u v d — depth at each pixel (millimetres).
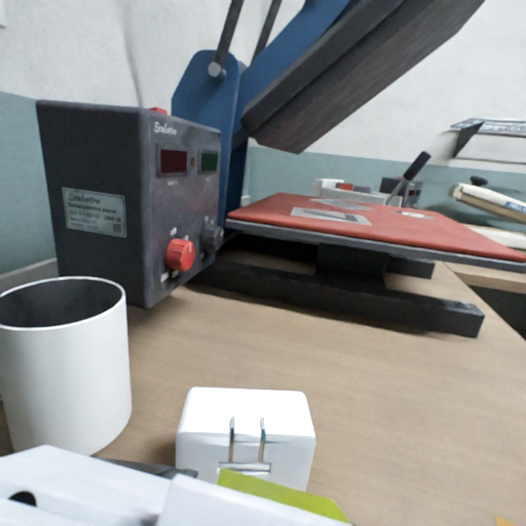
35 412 195
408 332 445
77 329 186
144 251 262
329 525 57
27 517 55
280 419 189
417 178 1207
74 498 64
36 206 416
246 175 1324
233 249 747
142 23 553
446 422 289
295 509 60
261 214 443
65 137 245
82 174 252
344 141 1227
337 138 1230
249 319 436
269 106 368
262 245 744
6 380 190
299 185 1321
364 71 389
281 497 65
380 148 1205
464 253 376
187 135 290
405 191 918
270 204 547
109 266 274
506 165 1126
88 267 280
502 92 1066
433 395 322
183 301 467
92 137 240
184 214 312
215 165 362
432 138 1154
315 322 446
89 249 274
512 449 268
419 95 1122
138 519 63
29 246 416
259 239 741
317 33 468
